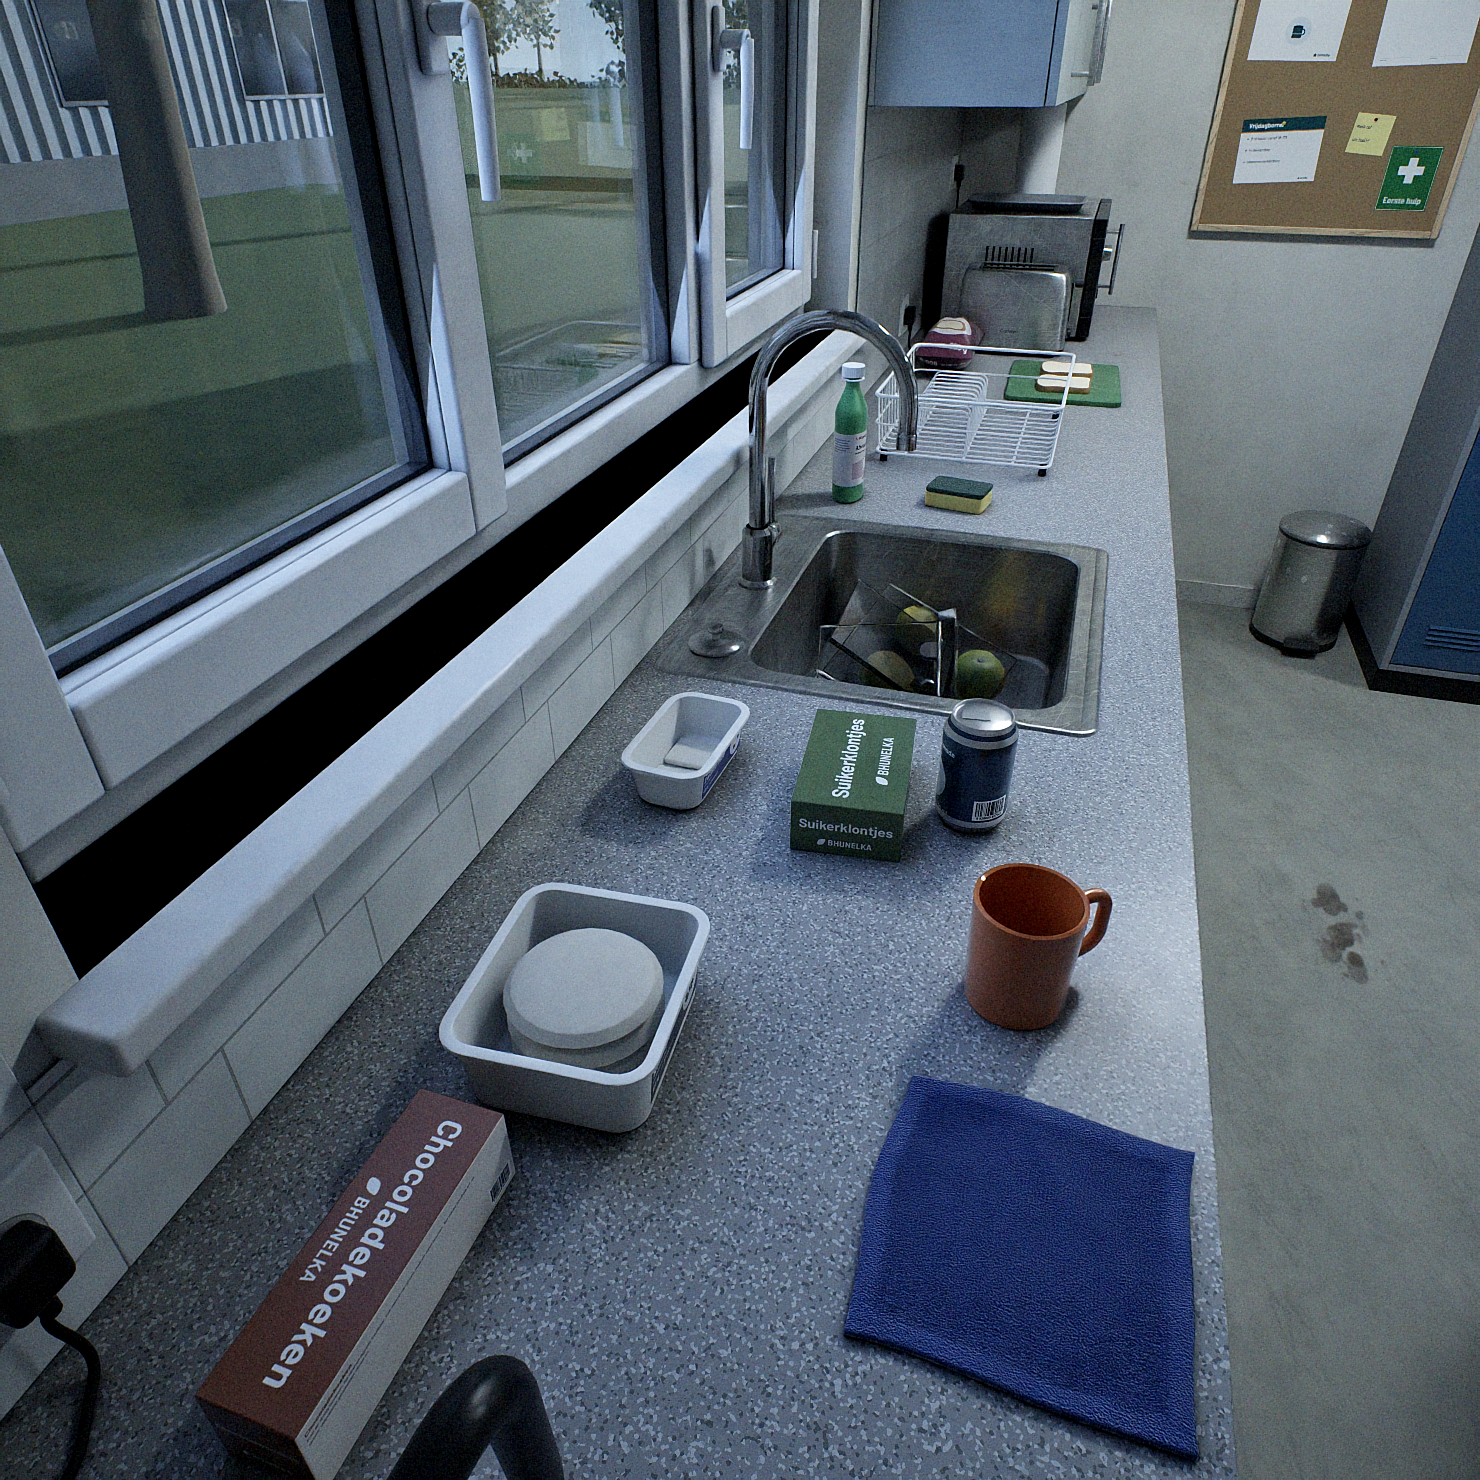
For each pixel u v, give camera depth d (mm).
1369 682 2971
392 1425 539
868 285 2093
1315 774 2611
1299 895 2229
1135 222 2951
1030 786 1017
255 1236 626
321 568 768
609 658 1141
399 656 848
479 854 931
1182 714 1129
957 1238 619
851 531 1580
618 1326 581
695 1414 543
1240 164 2795
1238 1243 1570
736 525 1507
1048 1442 531
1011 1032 757
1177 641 1273
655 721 1026
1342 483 3141
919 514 1639
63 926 582
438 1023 766
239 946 588
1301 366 3012
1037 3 1703
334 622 792
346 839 667
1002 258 2615
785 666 1416
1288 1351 1437
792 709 1140
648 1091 672
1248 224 2860
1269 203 2821
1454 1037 1902
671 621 1311
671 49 1271
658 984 717
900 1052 742
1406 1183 1653
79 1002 534
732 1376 559
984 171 2999
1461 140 2625
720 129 1377
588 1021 682
